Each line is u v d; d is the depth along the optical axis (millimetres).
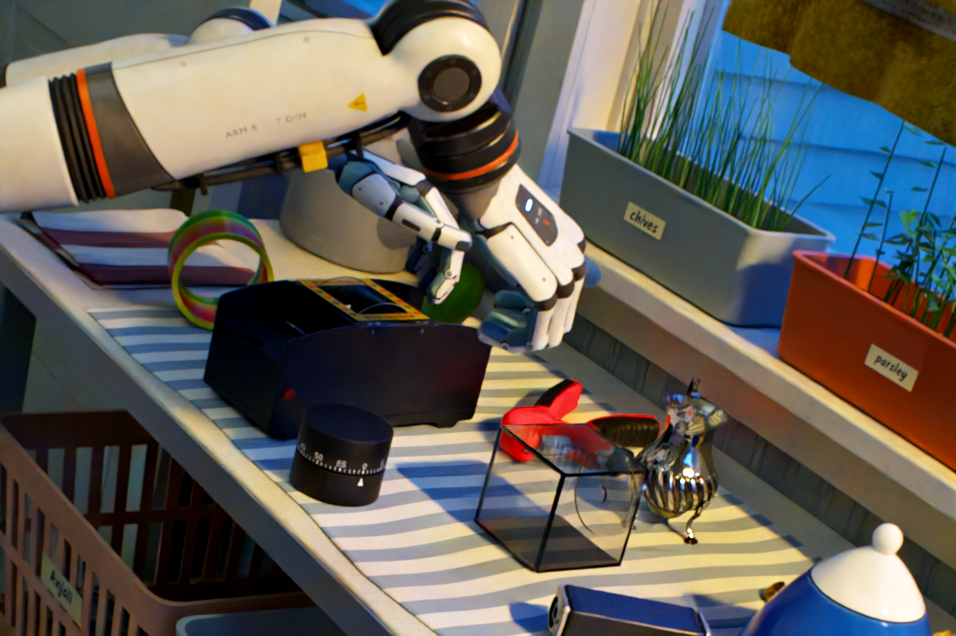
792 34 1112
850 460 1473
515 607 1246
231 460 1350
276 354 1379
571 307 1195
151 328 1544
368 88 1026
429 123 1071
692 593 1331
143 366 1469
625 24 1720
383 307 1455
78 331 1527
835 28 1068
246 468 1344
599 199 1609
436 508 1356
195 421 1397
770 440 1544
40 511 1844
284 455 1376
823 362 1415
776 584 1358
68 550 1882
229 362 1414
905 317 1334
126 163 1023
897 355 1349
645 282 1560
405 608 1208
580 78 1726
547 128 1741
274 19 1909
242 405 1408
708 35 1754
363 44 1033
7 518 1778
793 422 1520
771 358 1456
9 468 1750
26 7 2408
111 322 1536
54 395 2397
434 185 1108
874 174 1400
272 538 1293
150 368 1466
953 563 1395
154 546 2184
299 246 1833
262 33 1031
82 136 1011
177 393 1437
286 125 1032
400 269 1828
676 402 1395
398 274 1832
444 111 1043
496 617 1226
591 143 1601
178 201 2043
